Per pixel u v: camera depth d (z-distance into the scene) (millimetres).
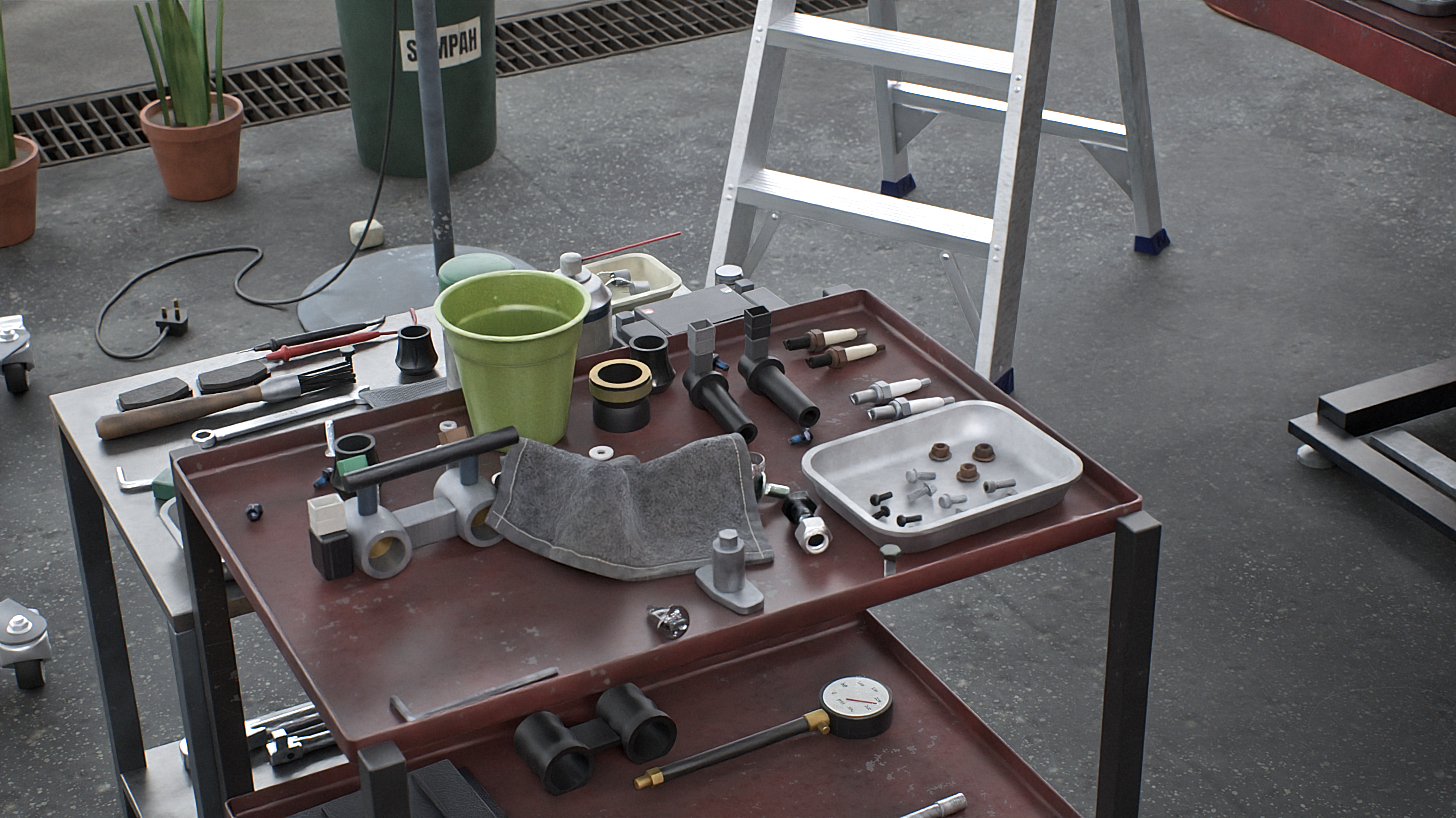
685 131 4488
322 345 2268
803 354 1945
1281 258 3940
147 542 1978
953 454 1790
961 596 3073
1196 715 2836
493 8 4288
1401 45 2903
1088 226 4069
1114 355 3651
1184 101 4563
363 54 4226
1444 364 3442
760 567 1663
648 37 4947
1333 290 3831
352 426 1837
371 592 1647
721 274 2176
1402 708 2839
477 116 4315
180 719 2876
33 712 2896
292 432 1815
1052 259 3957
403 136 4281
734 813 1932
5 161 4048
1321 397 3363
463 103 4277
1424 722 2814
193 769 1966
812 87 4673
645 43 4969
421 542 1678
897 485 1752
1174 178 4241
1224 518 3227
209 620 1857
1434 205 4113
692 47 4887
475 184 4289
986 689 2893
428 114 3697
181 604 1894
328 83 4770
